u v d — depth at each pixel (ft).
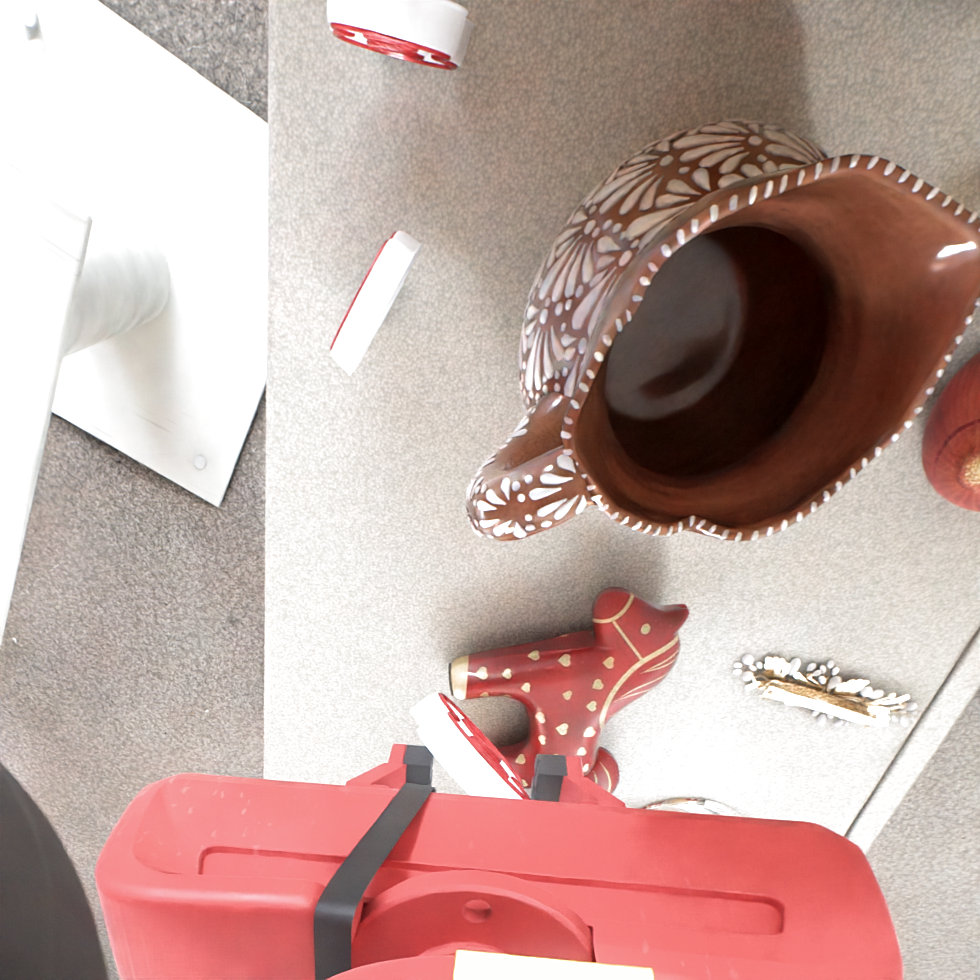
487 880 0.561
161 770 5.465
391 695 1.616
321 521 1.401
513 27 0.983
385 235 1.130
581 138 1.043
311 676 1.606
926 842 5.221
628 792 1.714
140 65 3.124
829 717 1.535
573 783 0.812
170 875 0.596
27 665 5.021
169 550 4.439
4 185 1.532
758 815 1.719
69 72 3.158
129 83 3.162
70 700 5.162
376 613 1.503
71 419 4.004
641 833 0.686
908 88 0.984
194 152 3.280
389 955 0.608
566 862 0.654
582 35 0.982
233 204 3.378
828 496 0.876
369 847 0.625
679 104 1.013
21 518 1.958
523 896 0.555
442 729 0.825
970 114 0.993
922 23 0.947
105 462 4.162
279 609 1.518
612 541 1.374
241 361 3.760
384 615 1.504
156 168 3.326
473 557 1.416
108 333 3.116
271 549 1.444
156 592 4.611
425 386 1.248
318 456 1.331
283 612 1.521
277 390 1.273
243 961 0.600
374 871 0.588
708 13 0.959
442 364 1.226
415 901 0.571
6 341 1.707
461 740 0.814
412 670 1.574
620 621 1.345
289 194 1.111
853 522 1.316
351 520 1.395
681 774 1.670
